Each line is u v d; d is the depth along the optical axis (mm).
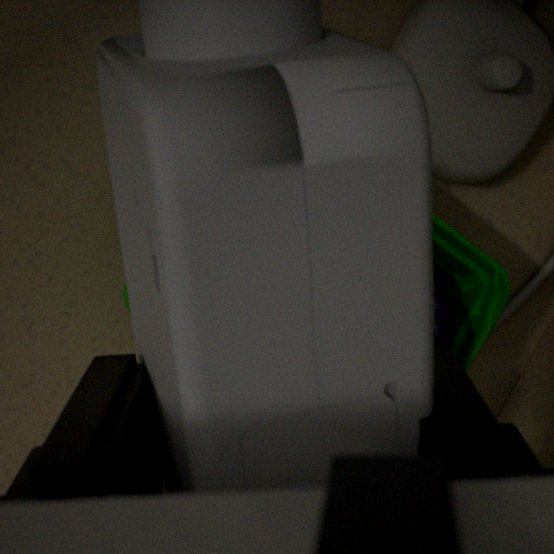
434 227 310
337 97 83
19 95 300
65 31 299
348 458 53
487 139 332
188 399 91
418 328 95
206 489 96
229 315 87
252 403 92
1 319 318
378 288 91
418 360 96
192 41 90
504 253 371
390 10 330
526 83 331
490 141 333
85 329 329
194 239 83
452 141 329
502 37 323
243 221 84
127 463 102
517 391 384
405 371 96
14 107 300
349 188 86
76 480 88
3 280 315
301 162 83
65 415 101
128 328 333
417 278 92
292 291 88
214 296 86
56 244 317
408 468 51
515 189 365
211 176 81
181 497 51
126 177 100
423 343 96
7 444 331
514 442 111
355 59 86
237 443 94
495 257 370
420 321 94
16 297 318
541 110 336
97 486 90
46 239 316
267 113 82
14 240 313
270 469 97
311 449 97
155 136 80
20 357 324
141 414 114
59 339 327
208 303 86
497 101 329
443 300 321
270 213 84
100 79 109
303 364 92
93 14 300
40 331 324
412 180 87
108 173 316
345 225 87
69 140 309
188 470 97
